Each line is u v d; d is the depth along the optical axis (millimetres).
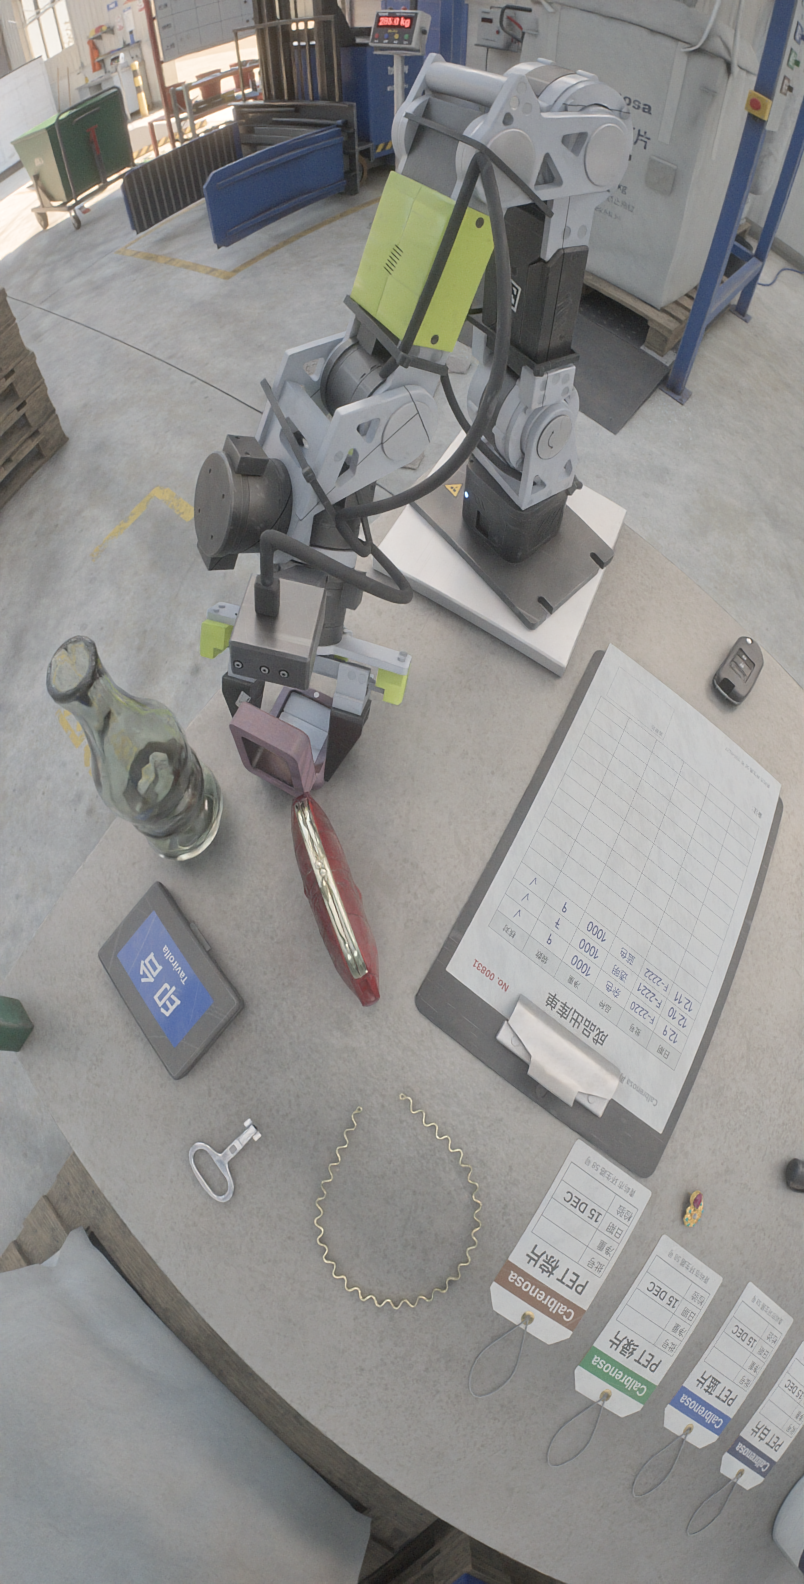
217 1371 846
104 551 1629
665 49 892
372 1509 740
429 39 2933
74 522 1684
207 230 2494
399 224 227
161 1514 441
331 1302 336
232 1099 381
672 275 1709
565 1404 303
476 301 2023
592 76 156
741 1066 378
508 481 433
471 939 412
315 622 265
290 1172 366
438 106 179
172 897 424
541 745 461
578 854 430
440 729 466
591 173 198
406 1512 737
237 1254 346
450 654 487
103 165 2577
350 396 291
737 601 1546
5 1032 356
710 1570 215
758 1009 391
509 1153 369
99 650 1508
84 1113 373
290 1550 531
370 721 469
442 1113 379
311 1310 333
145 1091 381
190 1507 489
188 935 399
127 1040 392
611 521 517
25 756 1411
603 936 410
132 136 3902
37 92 4094
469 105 194
